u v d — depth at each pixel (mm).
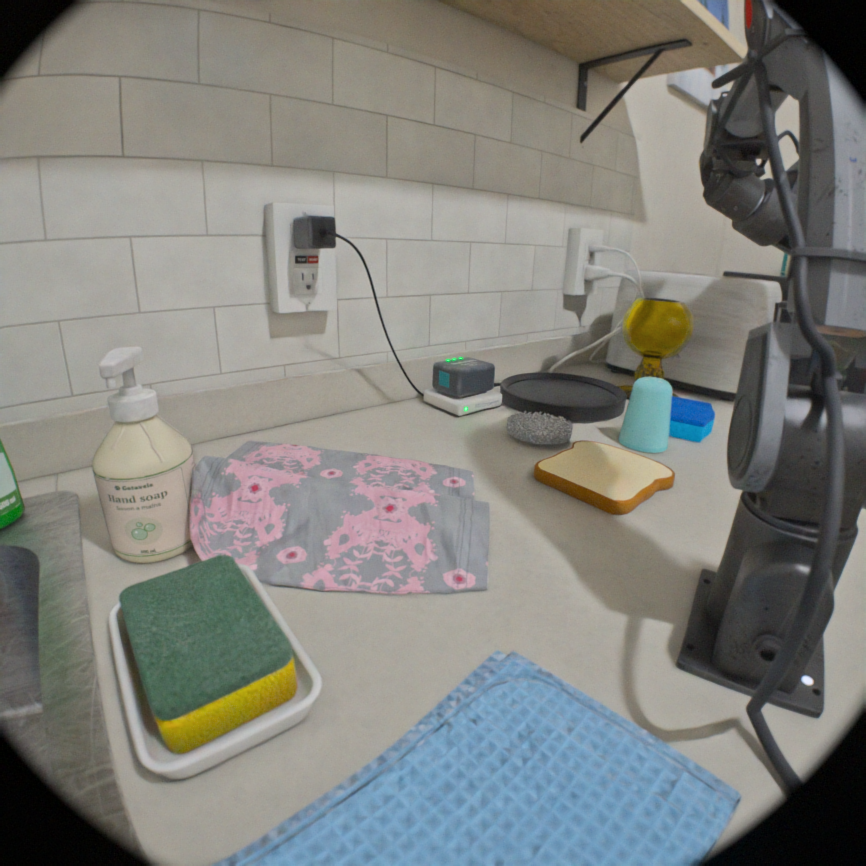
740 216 530
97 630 250
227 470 403
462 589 298
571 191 794
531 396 658
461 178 645
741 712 206
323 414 603
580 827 157
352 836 153
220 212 470
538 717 204
